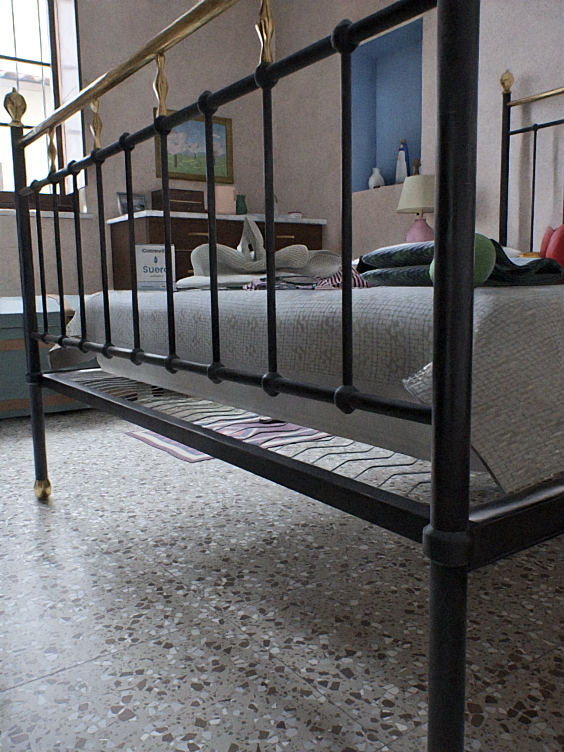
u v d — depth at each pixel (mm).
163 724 847
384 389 834
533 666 958
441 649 595
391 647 1015
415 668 959
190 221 3290
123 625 1095
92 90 1172
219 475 1945
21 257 1671
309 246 3734
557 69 2581
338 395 685
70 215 3426
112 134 3535
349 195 660
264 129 762
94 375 1783
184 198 3420
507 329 675
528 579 1236
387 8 586
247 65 3965
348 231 665
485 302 699
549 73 2610
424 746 798
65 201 3522
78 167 1283
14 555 1390
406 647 1014
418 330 754
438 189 547
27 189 1585
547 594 1176
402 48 3510
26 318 1692
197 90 3794
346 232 665
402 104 3548
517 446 657
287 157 4069
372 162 3734
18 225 1660
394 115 3603
